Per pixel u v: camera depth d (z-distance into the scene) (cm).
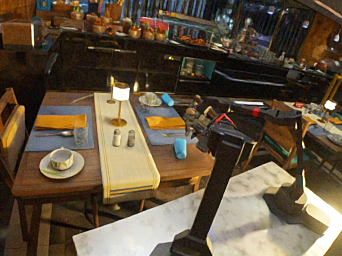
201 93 391.1
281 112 77.8
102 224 138.3
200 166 100.0
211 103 86.9
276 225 76.5
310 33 508.3
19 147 104.1
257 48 470.2
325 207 89.9
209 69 381.3
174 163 98.0
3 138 82.4
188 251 47.9
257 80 423.2
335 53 563.3
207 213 44.7
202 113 91.1
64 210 142.3
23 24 140.8
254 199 87.0
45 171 75.4
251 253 64.5
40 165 77.0
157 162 96.1
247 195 88.4
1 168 85.1
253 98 447.6
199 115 92.1
